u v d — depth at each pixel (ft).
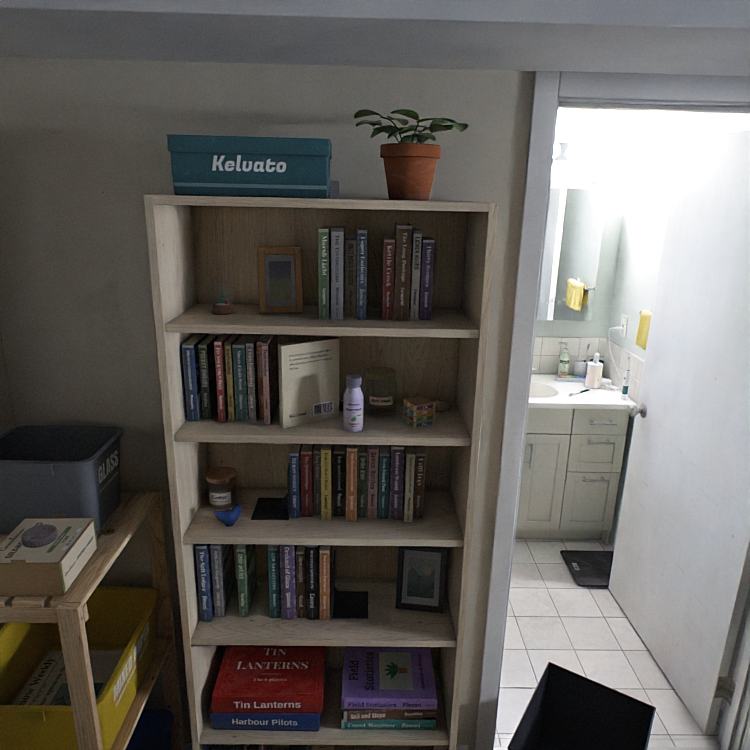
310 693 5.176
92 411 5.241
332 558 5.597
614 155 10.107
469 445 4.388
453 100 4.549
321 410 4.639
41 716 4.199
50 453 5.039
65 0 3.175
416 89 4.523
